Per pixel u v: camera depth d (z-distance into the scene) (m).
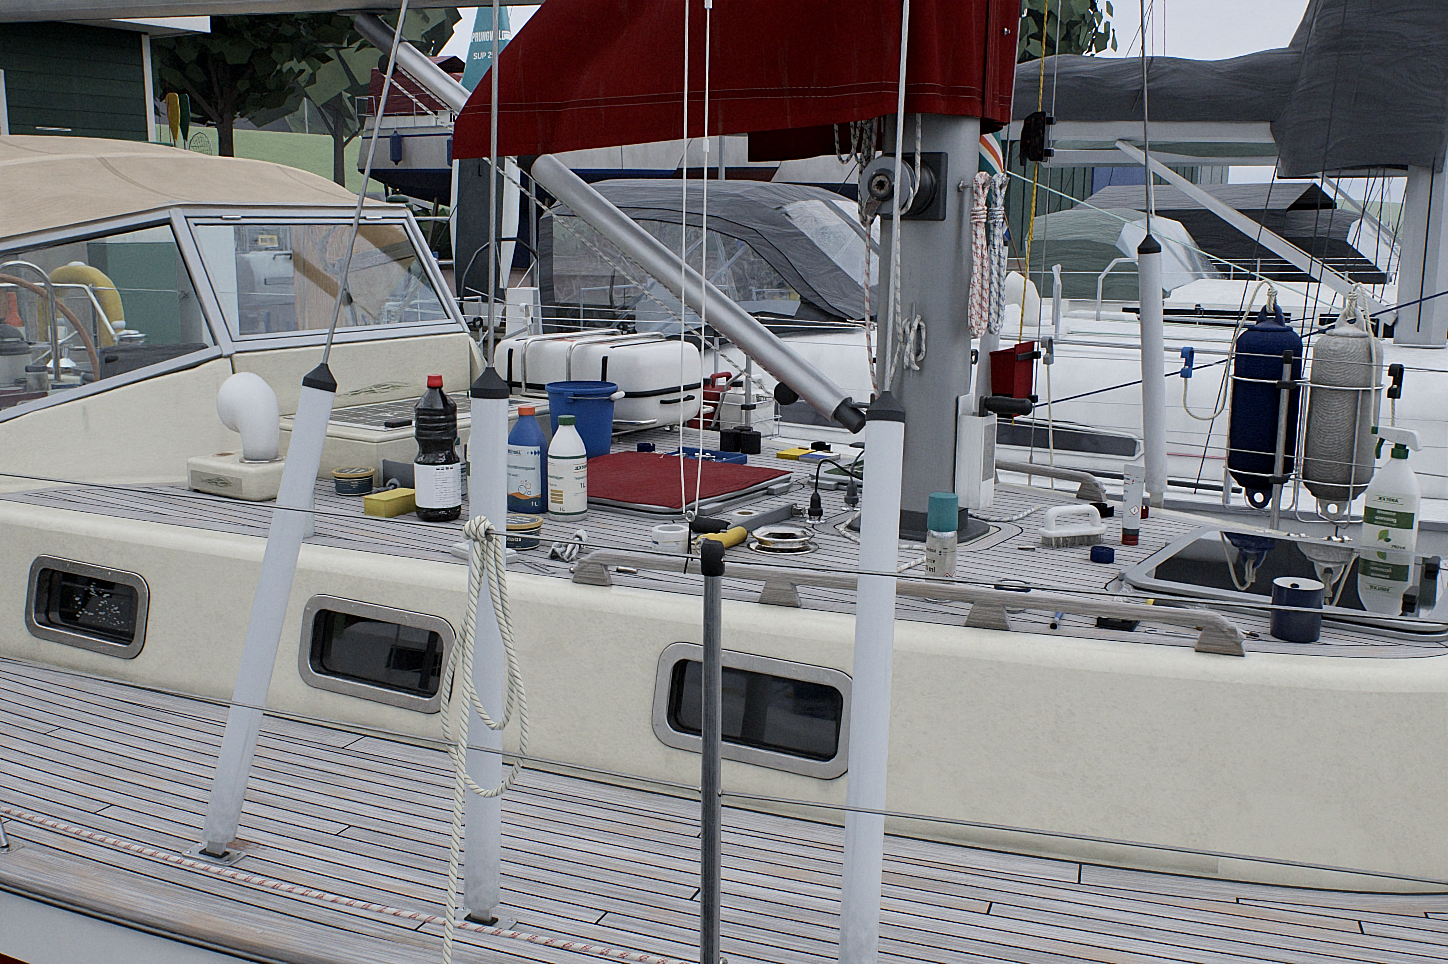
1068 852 2.230
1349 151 6.607
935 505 2.474
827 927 2.012
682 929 2.003
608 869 2.184
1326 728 2.145
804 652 2.382
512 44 3.287
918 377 2.968
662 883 2.140
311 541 2.925
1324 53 6.586
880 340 3.023
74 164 3.983
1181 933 2.003
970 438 2.956
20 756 2.614
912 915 2.048
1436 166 6.497
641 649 2.499
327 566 2.797
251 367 3.717
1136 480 2.931
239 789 2.204
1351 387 3.923
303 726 2.778
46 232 3.692
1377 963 1.927
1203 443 6.279
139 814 2.368
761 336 3.228
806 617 2.409
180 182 4.097
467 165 12.017
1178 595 2.518
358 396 4.035
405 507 3.195
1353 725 2.140
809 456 3.913
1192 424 6.311
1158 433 3.307
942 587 2.368
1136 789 2.204
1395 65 6.404
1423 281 6.584
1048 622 2.385
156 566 2.992
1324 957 1.941
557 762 1.743
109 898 2.033
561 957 1.925
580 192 3.463
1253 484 4.187
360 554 2.823
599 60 3.126
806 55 2.785
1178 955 1.943
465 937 1.976
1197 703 2.184
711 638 1.612
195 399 3.633
